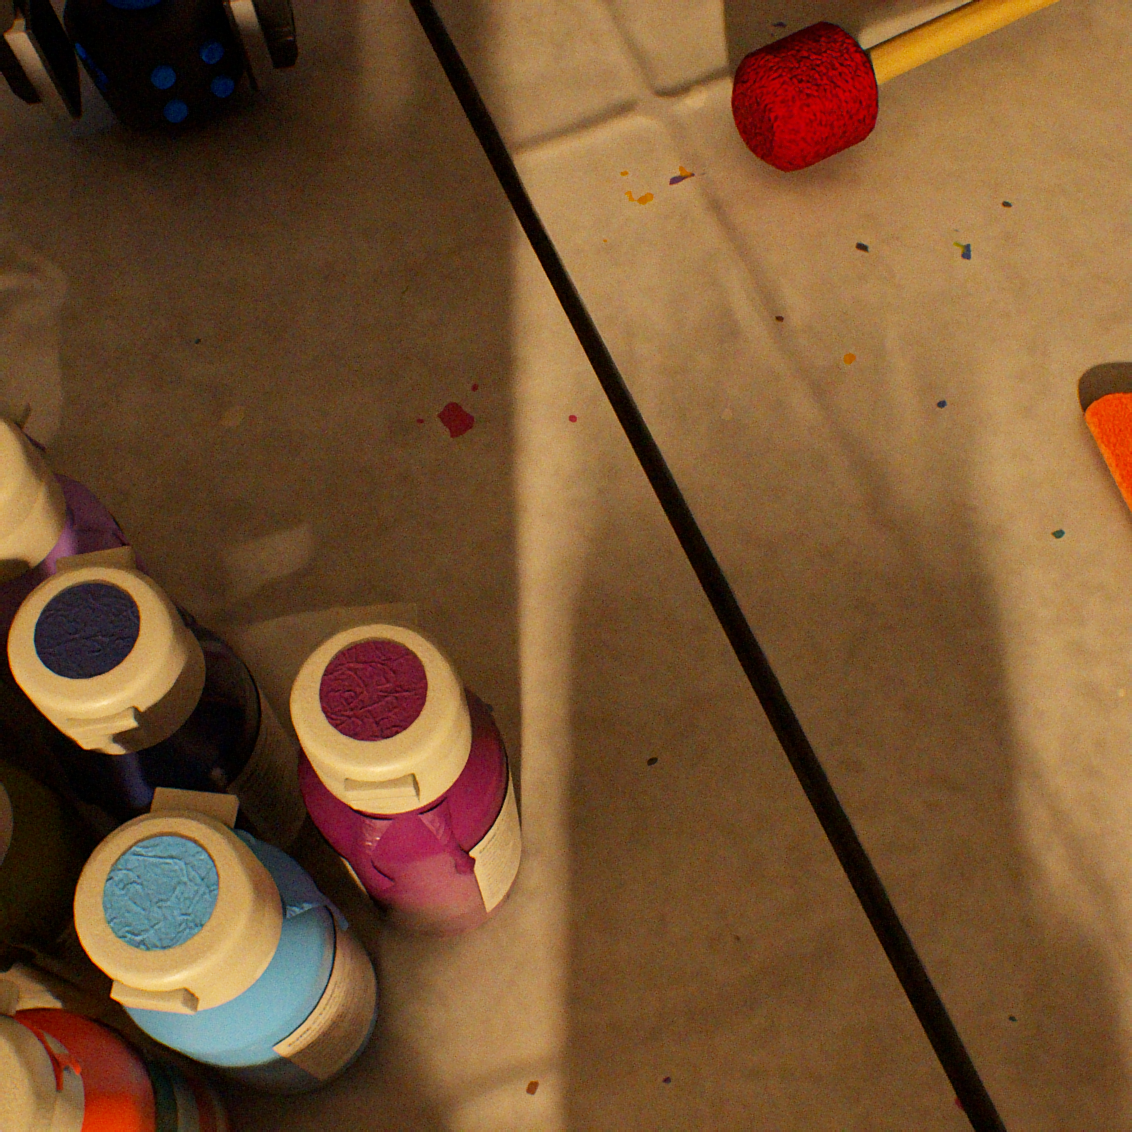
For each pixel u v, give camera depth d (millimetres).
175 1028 220
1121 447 334
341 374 355
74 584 222
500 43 401
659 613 324
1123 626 319
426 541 334
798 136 356
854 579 326
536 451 343
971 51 394
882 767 306
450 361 355
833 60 353
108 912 199
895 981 287
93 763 237
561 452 343
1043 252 364
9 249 376
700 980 288
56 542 248
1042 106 385
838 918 293
